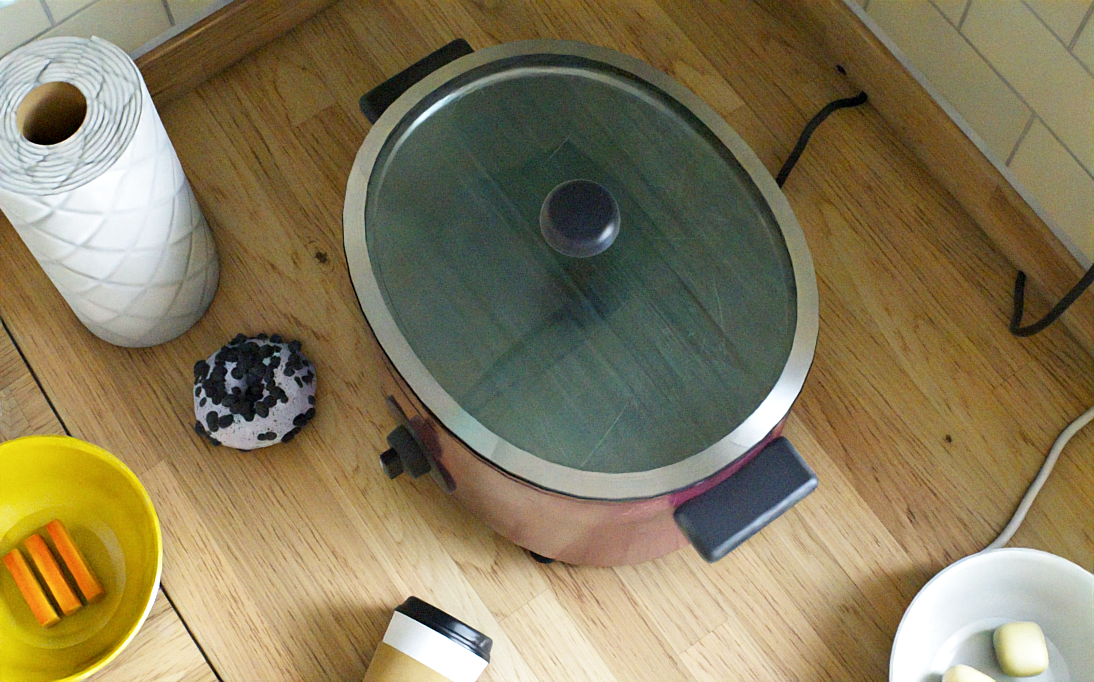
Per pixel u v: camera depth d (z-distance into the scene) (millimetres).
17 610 957
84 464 962
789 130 1096
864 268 1055
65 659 936
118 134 839
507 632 962
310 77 1112
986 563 927
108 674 950
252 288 1050
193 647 957
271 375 993
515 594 971
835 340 1035
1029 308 1044
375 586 973
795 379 828
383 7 1135
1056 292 1024
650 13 1133
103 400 1019
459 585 973
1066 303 950
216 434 987
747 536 834
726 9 1134
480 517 950
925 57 1022
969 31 958
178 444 1008
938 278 1052
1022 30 906
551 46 906
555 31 1127
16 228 888
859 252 1060
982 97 989
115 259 908
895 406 1018
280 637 960
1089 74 872
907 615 908
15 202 834
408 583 973
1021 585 942
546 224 808
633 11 1133
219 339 1036
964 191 1057
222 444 997
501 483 842
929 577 974
